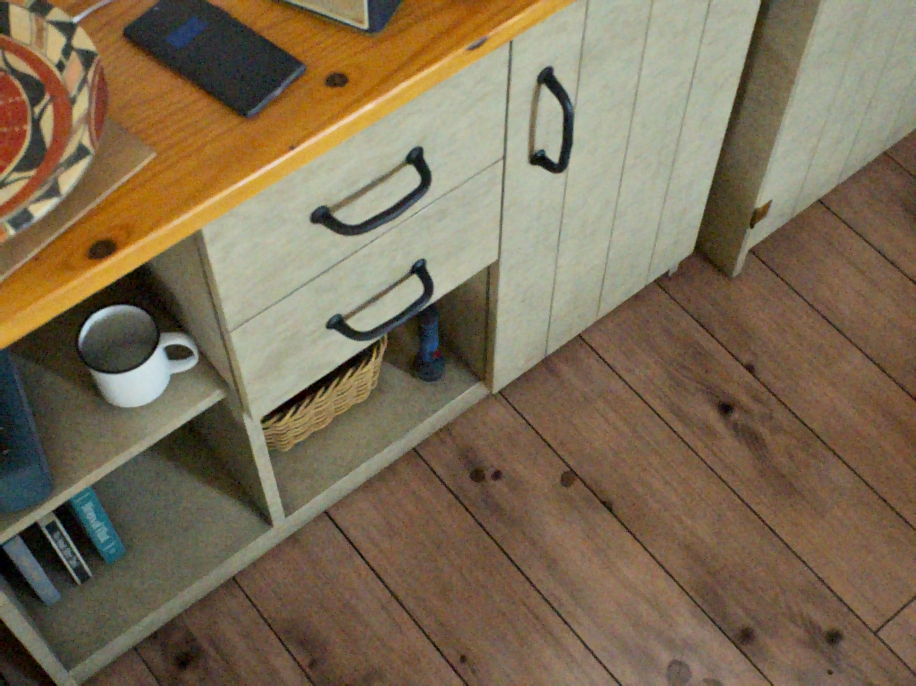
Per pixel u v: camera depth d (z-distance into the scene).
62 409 1.398
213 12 1.181
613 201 1.640
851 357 1.944
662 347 1.952
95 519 1.581
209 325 1.322
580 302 1.799
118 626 1.644
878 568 1.781
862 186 2.101
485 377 1.821
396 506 1.823
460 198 1.386
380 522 1.811
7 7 1.110
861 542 1.800
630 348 1.951
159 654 1.717
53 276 1.051
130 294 1.470
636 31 1.381
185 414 1.399
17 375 1.386
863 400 1.909
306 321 1.356
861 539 1.802
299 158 1.128
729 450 1.868
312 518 1.809
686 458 1.862
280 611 1.747
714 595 1.761
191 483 1.742
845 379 1.926
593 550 1.792
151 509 1.723
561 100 1.314
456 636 1.731
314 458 1.761
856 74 1.747
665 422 1.893
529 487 1.838
